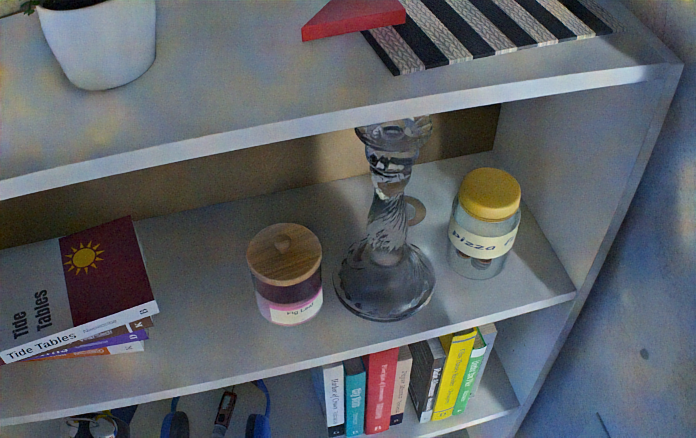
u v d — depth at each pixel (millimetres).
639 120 552
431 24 513
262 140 444
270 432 920
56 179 418
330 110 443
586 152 658
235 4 550
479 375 932
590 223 679
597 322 797
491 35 502
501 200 671
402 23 513
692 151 552
